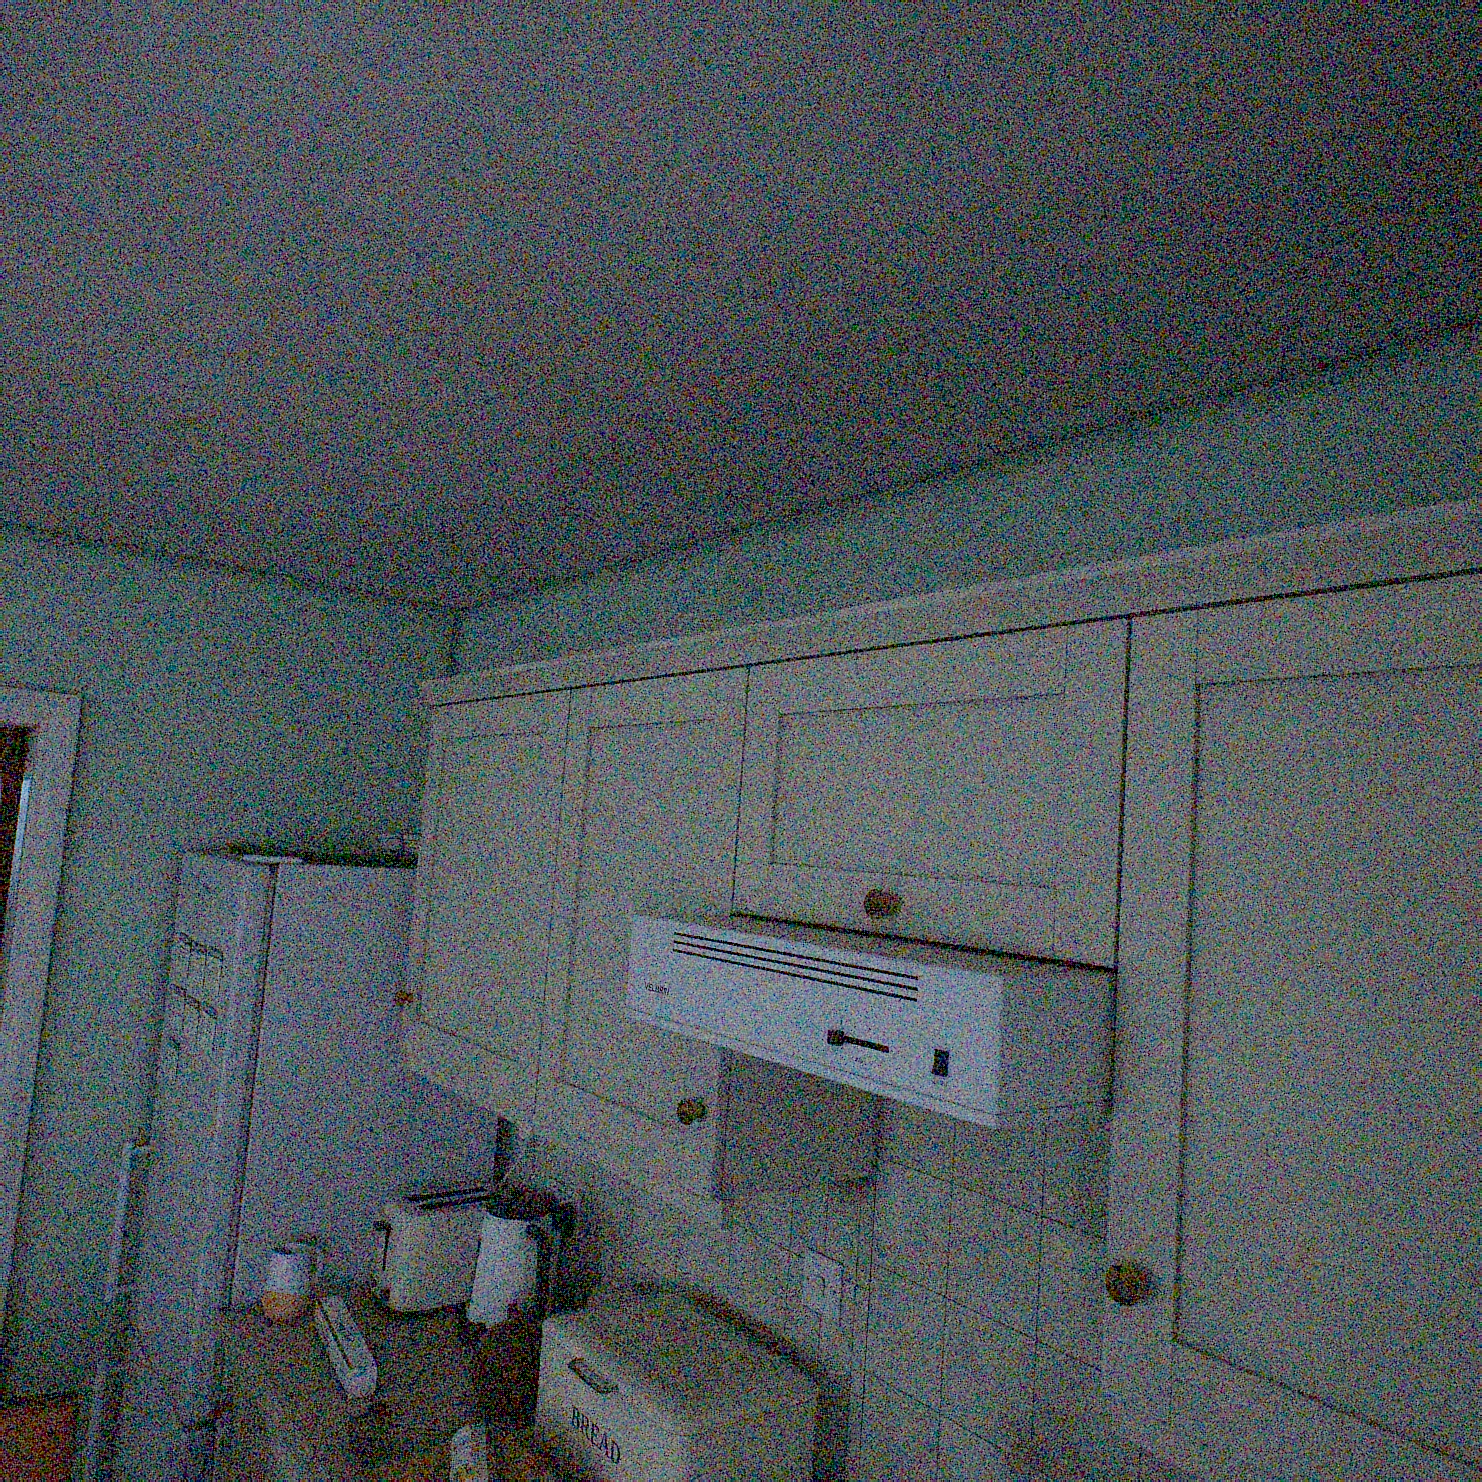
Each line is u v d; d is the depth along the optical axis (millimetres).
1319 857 957
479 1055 2105
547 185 1058
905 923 1307
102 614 2648
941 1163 1615
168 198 1129
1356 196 986
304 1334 2101
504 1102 2051
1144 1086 1050
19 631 2547
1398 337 1232
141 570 2700
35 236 1225
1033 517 1624
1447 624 892
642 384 1507
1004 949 1193
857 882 1376
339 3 841
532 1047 1953
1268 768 1000
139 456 1979
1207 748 1048
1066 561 1570
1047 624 1193
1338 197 990
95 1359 2593
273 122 992
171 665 2733
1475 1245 837
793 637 1491
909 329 1295
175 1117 2477
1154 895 1064
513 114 957
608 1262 2238
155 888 2697
